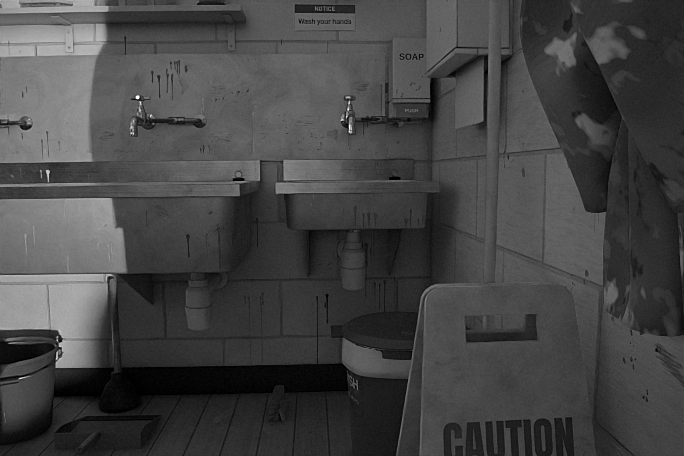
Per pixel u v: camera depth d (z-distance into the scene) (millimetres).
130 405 1741
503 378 710
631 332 681
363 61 1807
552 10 591
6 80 1745
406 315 1450
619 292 568
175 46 1769
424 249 1879
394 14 1799
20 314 1821
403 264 1880
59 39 1745
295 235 1849
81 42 1750
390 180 1761
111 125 1779
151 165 1788
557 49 579
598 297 765
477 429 697
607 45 450
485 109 1265
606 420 742
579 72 553
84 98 1766
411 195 1473
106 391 1739
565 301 732
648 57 426
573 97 563
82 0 1737
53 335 1834
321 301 1876
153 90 1777
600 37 454
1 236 1301
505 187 1141
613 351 725
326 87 1808
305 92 1806
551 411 706
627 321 524
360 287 1653
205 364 1873
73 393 1848
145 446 1507
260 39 1782
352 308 1884
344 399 1832
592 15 457
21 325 1824
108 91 1768
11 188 1268
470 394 704
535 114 979
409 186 1448
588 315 794
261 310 1866
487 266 1024
